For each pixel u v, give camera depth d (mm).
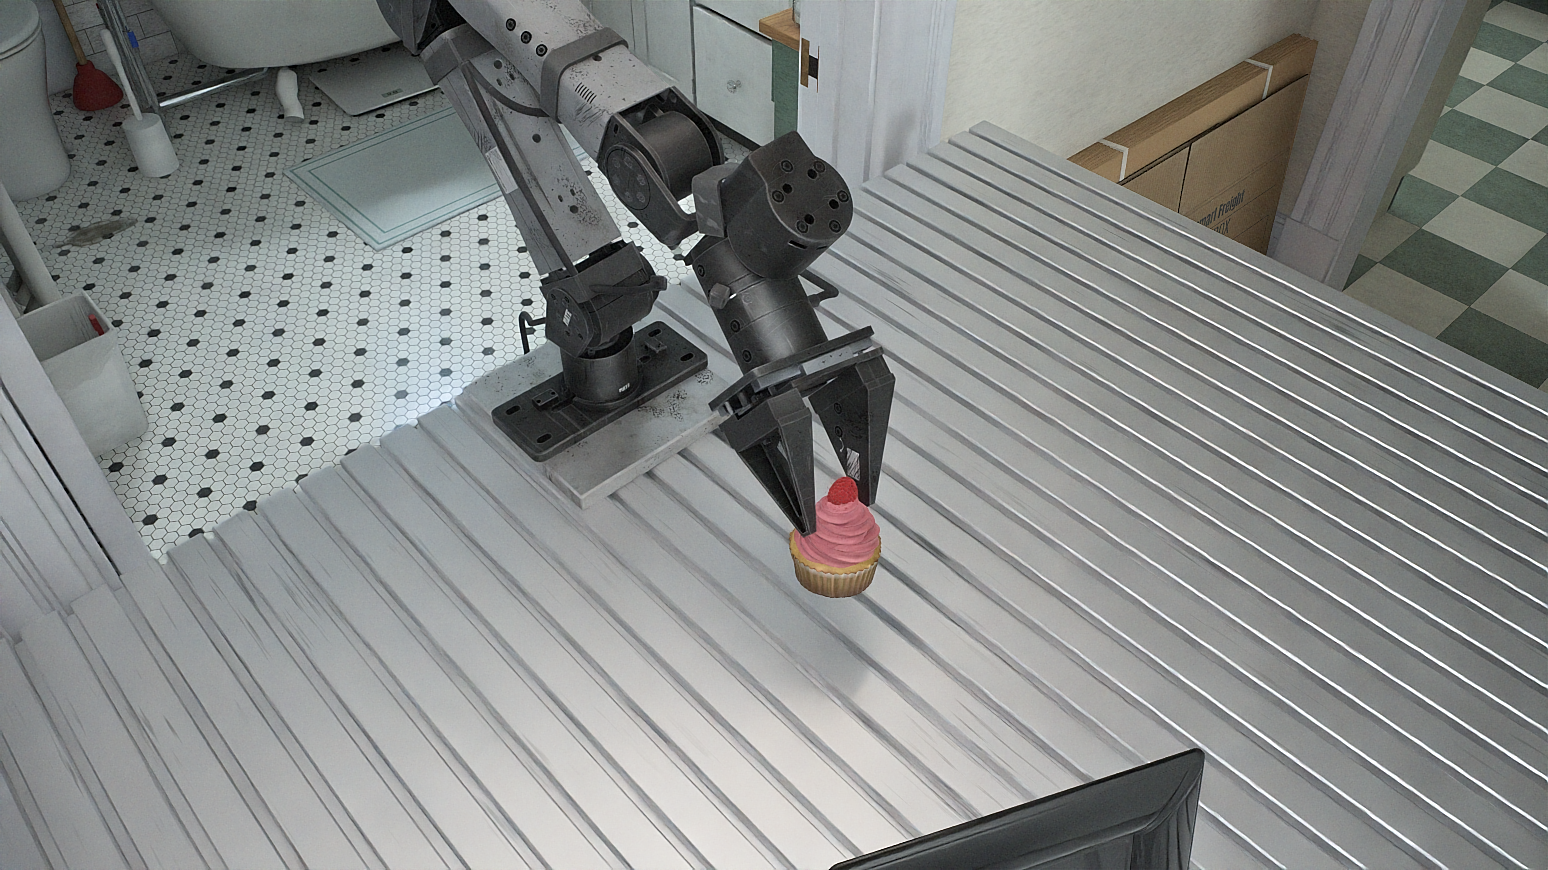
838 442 791
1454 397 1048
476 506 937
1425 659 841
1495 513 949
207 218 2841
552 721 793
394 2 837
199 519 2123
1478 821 743
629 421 985
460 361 2454
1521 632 855
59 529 971
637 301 910
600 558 899
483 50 835
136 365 2437
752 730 790
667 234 753
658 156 732
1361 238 2436
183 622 851
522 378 1024
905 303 1137
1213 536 920
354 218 2833
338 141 3113
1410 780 764
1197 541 916
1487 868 719
